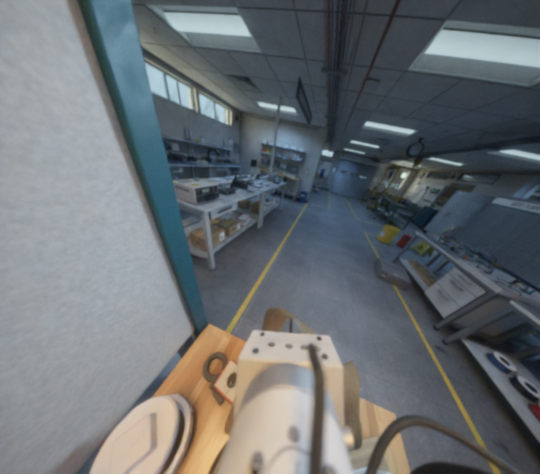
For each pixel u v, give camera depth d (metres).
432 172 6.839
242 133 5.032
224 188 1.717
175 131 3.061
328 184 9.672
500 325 1.401
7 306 0.129
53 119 0.123
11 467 0.159
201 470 0.273
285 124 4.506
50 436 0.187
